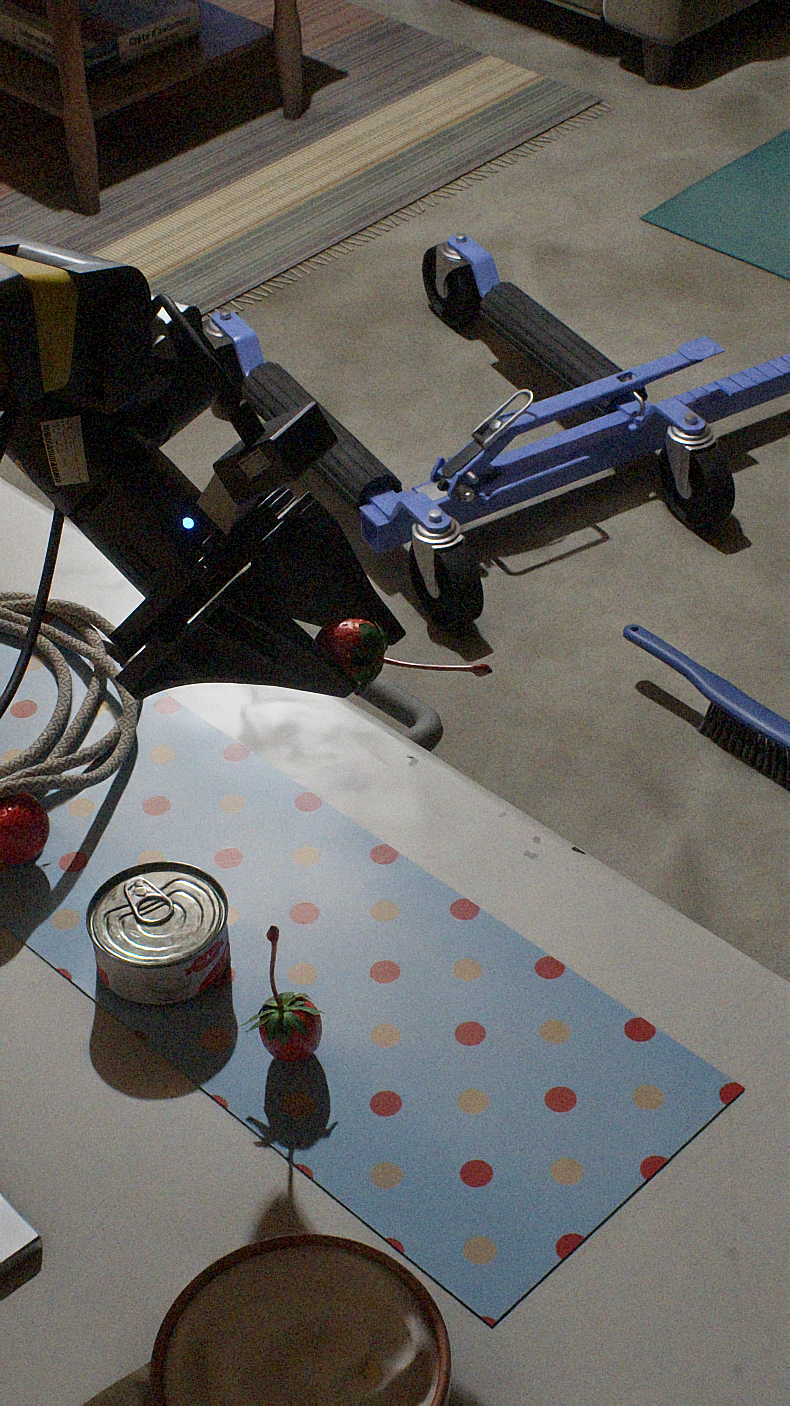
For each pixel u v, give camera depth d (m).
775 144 3.681
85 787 1.249
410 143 3.715
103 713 1.330
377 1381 0.920
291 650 1.038
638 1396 0.973
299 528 1.071
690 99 3.826
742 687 2.640
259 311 3.326
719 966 1.164
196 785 1.279
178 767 1.292
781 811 2.477
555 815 2.481
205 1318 0.949
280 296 3.358
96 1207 1.057
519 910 1.198
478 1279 1.020
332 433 1.015
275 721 1.322
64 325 0.976
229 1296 0.957
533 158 3.675
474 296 3.209
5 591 1.425
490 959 1.171
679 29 3.746
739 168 3.621
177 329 1.093
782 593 2.775
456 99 3.836
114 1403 0.975
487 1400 0.974
